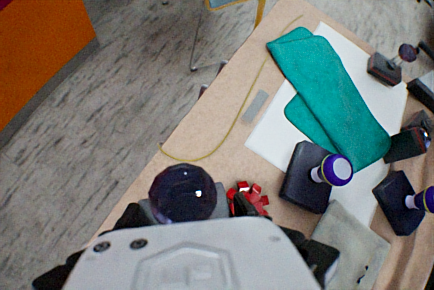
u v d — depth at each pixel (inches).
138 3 59.61
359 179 14.85
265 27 17.39
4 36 30.42
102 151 46.85
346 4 74.70
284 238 4.02
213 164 13.53
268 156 14.25
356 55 18.28
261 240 3.93
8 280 36.18
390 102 17.43
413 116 16.89
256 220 4.62
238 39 61.14
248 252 3.60
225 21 62.34
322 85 16.20
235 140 14.21
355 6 75.43
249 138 14.40
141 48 55.50
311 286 2.86
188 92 54.02
